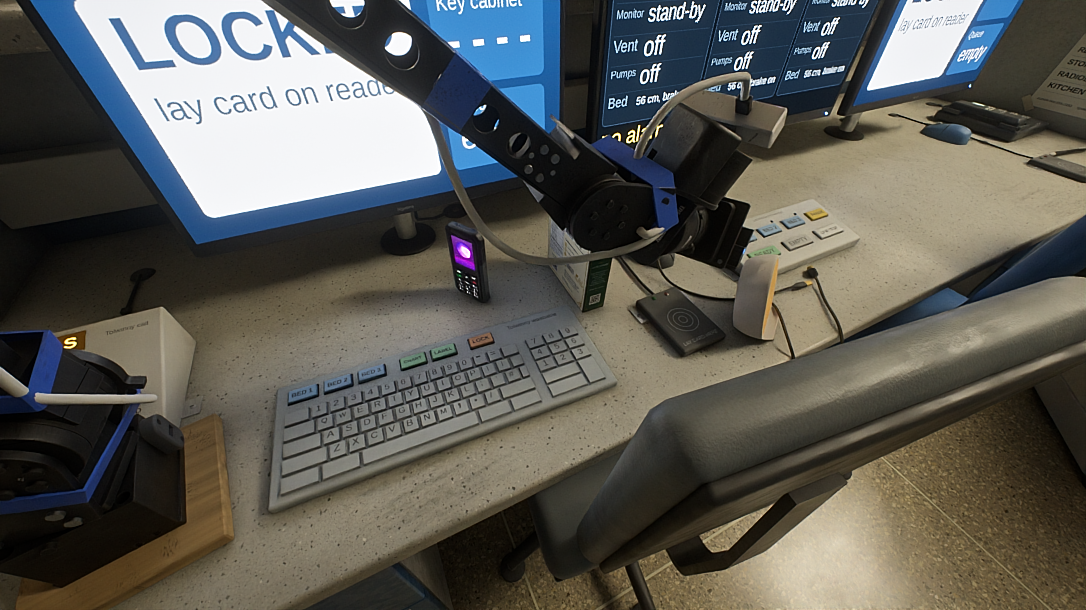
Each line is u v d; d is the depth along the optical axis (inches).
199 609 13.06
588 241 11.67
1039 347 10.13
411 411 17.88
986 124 43.17
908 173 36.72
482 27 18.50
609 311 23.26
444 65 7.84
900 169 37.30
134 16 13.74
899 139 42.53
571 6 22.69
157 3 13.80
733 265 16.37
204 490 15.18
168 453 15.23
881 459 46.39
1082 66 41.95
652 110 25.23
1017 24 45.07
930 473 45.28
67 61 13.69
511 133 9.26
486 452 17.03
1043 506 42.86
